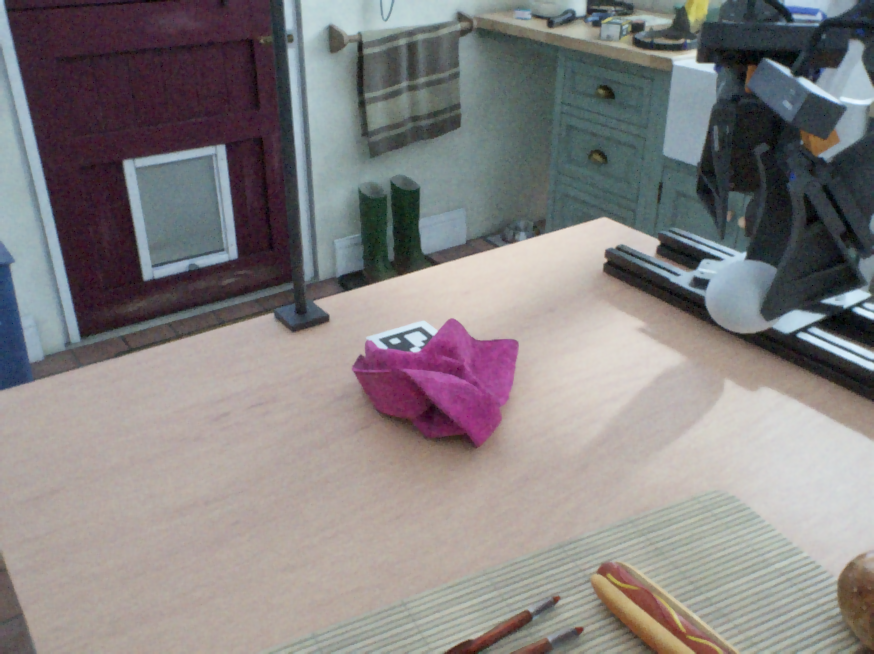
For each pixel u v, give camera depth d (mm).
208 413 1012
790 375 1097
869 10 982
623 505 872
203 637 721
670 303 1269
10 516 853
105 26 2474
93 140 2579
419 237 3151
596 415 1013
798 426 997
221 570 788
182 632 725
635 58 2572
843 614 723
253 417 1005
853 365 1051
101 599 758
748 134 808
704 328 1206
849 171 664
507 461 934
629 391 1060
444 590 762
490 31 3132
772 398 1049
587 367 1110
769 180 729
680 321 1224
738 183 848
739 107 790
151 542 820
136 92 2616
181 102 2707
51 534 830
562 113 2936
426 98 3060
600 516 857
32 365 2664
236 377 1083
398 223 3147
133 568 790
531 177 3643
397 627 726
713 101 2367
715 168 801
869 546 824
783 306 699
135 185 2715
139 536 828
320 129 2962
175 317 2942
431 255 3434
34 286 2610
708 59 782
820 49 747
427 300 1278
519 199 3654
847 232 705
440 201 3403
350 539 825
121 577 781
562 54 2861
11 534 830
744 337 1174
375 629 724
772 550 811
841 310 1154
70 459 933
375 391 982
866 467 931
